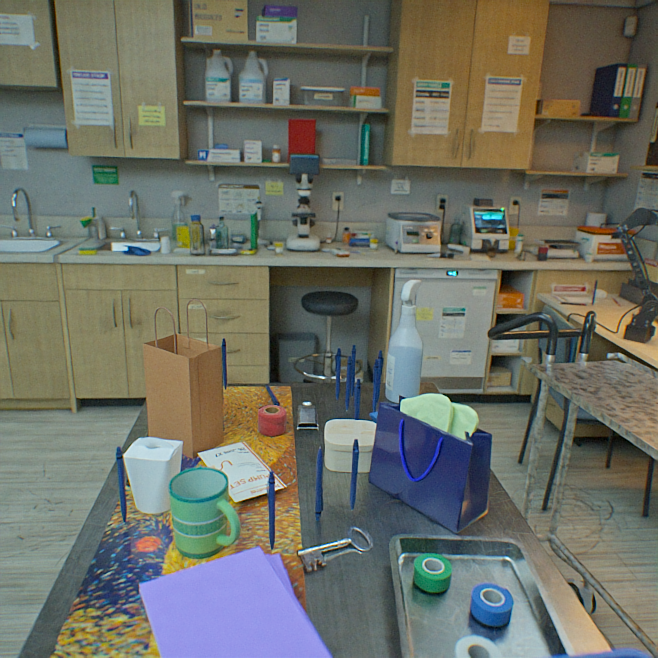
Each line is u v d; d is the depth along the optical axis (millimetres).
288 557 893
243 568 801
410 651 731
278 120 3545
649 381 1623
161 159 3554
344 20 3411
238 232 3557
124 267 3117
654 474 2891
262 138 3568
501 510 1032
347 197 3720
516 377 3572
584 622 791
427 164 3378
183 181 3603
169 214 3656
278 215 3716
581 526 2469
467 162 3394
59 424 3198
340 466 1134
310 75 3484
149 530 944
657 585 2144
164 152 3233
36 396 3291
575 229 3895
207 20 3130
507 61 3246
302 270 3807
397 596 786
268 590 763
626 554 2305
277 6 3171
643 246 3424
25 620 1897
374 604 811
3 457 2853
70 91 3100
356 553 911
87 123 3154
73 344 3220
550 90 3631
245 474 1074
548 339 1743
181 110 3306
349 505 1032
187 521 857
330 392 1503
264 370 3364
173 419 1168
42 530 2333
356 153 3643
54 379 3270
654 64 3362
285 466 1145
